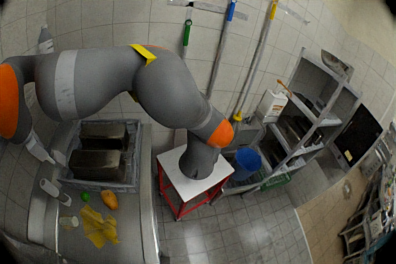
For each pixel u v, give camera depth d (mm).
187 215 1339
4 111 70
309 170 1339
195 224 1273
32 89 260
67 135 774
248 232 1233
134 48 251
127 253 408
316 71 944
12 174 198
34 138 192
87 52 168
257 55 800
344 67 520
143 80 242
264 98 1028
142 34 606
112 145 761
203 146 750
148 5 503
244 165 1438
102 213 519
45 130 526
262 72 898
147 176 729
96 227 447
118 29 550
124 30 564
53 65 123
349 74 647
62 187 520
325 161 1118
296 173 1523
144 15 536
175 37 656
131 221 537
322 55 653
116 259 365
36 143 191
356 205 1273
